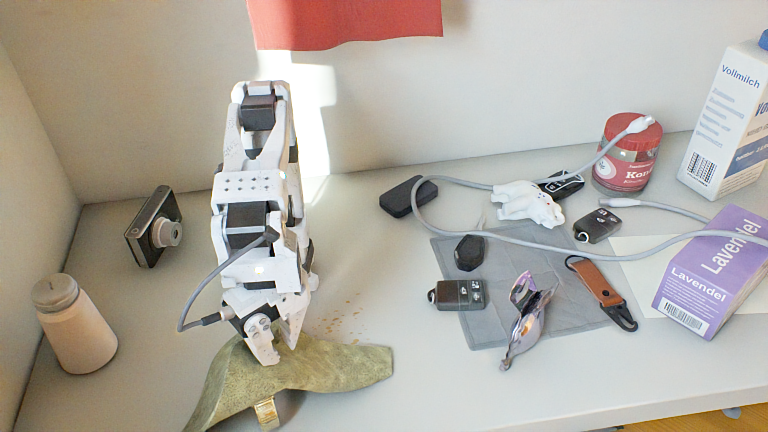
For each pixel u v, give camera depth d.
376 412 0.595
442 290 0.689
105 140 0.785
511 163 0.881
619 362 0.630
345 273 0.731
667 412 0.615
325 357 0.608
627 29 0.801
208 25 0.708
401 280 0.720
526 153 0.898
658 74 0.857
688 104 0.901
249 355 0.558
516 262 0.736
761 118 0.733
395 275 0.727
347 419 0.590
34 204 0.708
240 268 0.466
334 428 0.584
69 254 0.768
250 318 0.490
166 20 0.696
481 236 0.771
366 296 0.704
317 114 0.809
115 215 0.821
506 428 0.585
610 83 0.853
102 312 0.698
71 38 0.693
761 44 0.706
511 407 0.595
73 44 0.698
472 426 0.582
